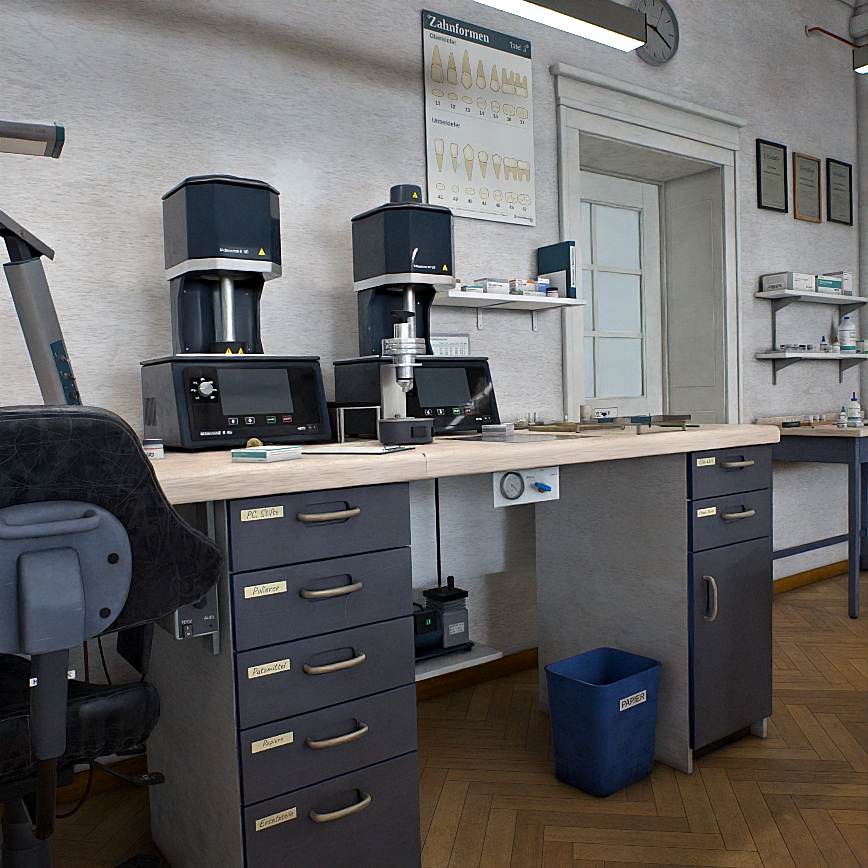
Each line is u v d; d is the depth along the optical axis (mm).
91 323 2175
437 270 2304
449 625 2560
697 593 2174
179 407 1838
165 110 2275
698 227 3888
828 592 4095
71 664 2164
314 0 2537
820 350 4169
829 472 4404
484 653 2568
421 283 2284
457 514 2720
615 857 1824
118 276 2213
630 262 3978
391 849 1615
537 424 2647
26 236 1769
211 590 1420
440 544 2682
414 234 2255
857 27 4408
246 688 1428
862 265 4529
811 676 2921
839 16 4382
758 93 3943
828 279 4065
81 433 1062
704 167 3777
